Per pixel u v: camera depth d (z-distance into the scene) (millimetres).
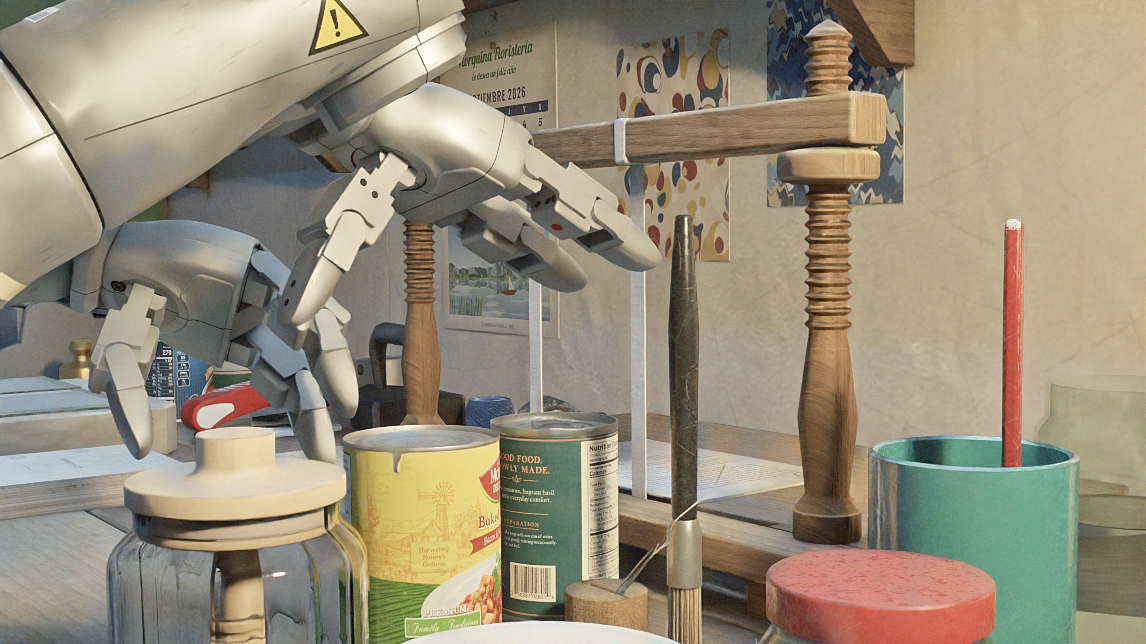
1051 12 879
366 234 579
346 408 648
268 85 382
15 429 1096
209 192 2091
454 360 1515
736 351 1140
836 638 403
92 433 1137
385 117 579
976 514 501
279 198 1879
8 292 358
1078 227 871
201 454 486
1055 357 890
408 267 965
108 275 670
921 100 970
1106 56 849
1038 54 889
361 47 397
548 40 1336
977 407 943
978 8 926
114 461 1005
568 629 389
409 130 582
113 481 950
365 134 585
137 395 634
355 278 1702
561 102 1327
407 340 965
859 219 1023
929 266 971
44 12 363
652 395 1234
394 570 587
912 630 397
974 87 932
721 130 688
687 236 577
